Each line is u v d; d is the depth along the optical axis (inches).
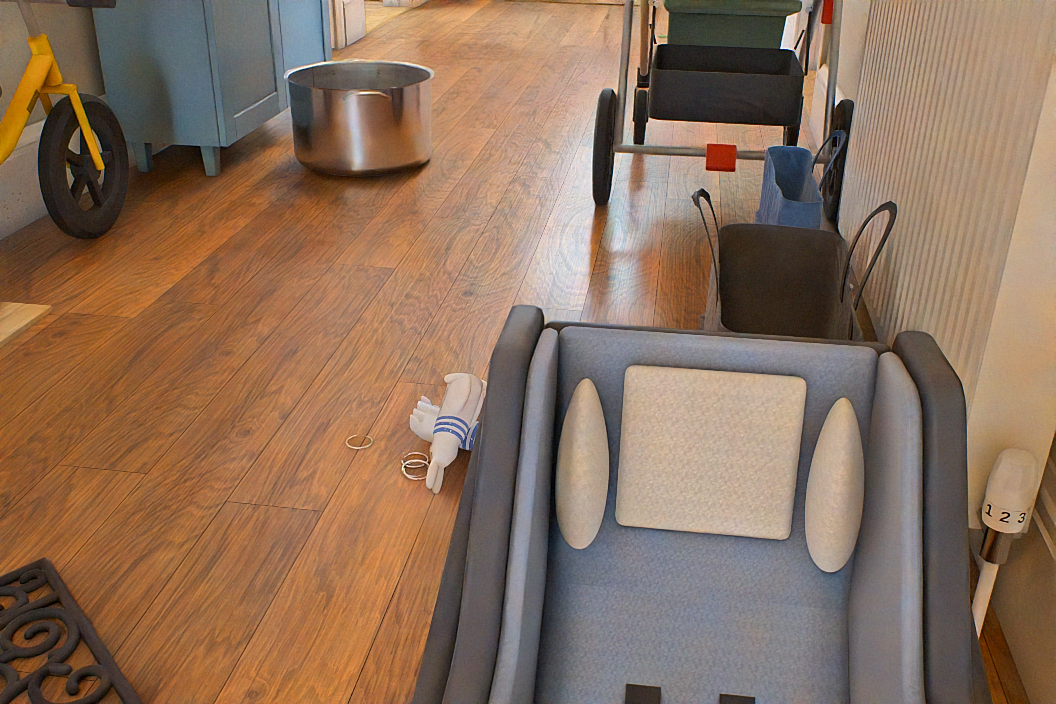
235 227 92.98
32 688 41.86
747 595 36.06
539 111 135.13
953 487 29.37
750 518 34.66
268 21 112.10
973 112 44.09
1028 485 39.32
